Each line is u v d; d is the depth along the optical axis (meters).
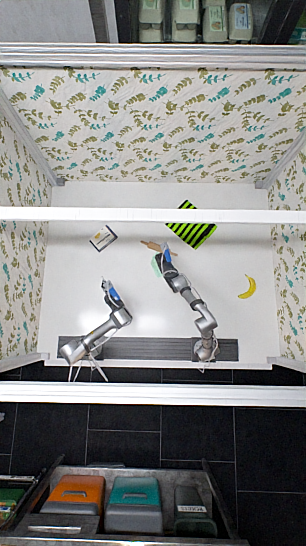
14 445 2.118
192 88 1.020
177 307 1.529
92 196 1.666
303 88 1.012
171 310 1.525
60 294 1.546
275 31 0.965
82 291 1.549
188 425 2.143
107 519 1.516
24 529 1.317
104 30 1.125
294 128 1.213
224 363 1.470
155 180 1.662
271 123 1.186
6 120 1.139
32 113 1.153
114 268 1.575
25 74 0.974
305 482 2.061
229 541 1.242
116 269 1.574
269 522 2.009
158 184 1.681
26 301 1.351
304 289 1.254
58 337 1.458
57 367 2.234
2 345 1.135
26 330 1.356
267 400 0.654
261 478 2.067
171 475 1.896
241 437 2.124
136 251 1.595
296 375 2.215
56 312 1.525
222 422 2.146
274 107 1.101
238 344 1.487
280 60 0.868
